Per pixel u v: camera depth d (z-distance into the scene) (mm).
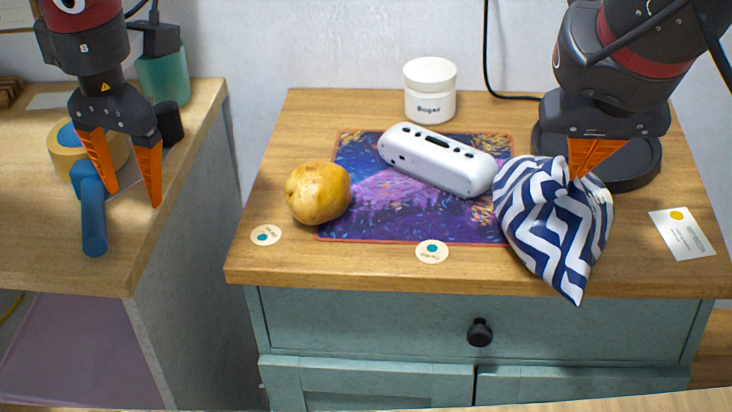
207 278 1142
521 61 1102
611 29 506
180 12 1103
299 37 1115
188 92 1108
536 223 788
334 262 859
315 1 1074
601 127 640
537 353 939
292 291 908
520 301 881
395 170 986
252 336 1411
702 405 654
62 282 833
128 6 1103
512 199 783
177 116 1007
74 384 1189
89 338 1269
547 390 957
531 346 931
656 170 946
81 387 1184
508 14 1056
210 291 1157
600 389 947
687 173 957
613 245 857
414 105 1055
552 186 745
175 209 999
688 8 444
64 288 840
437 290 846
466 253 860
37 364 1223
